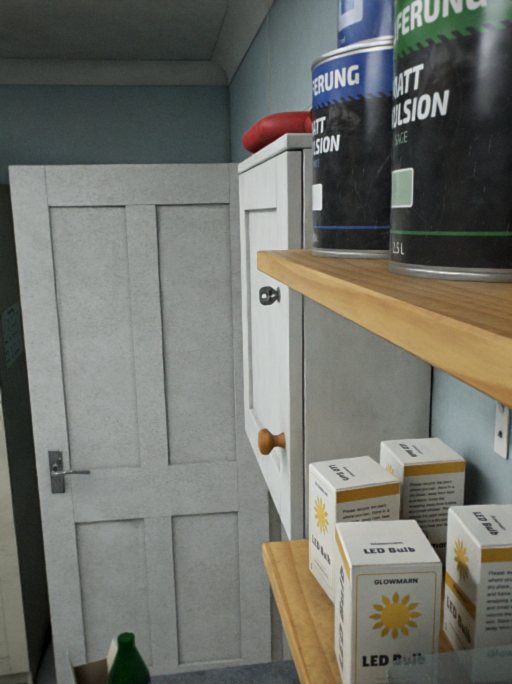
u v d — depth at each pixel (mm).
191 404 2088
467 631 492
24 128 2552
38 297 1953
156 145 2637
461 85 311
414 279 340
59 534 2111
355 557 450
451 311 231
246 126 2195
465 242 322
